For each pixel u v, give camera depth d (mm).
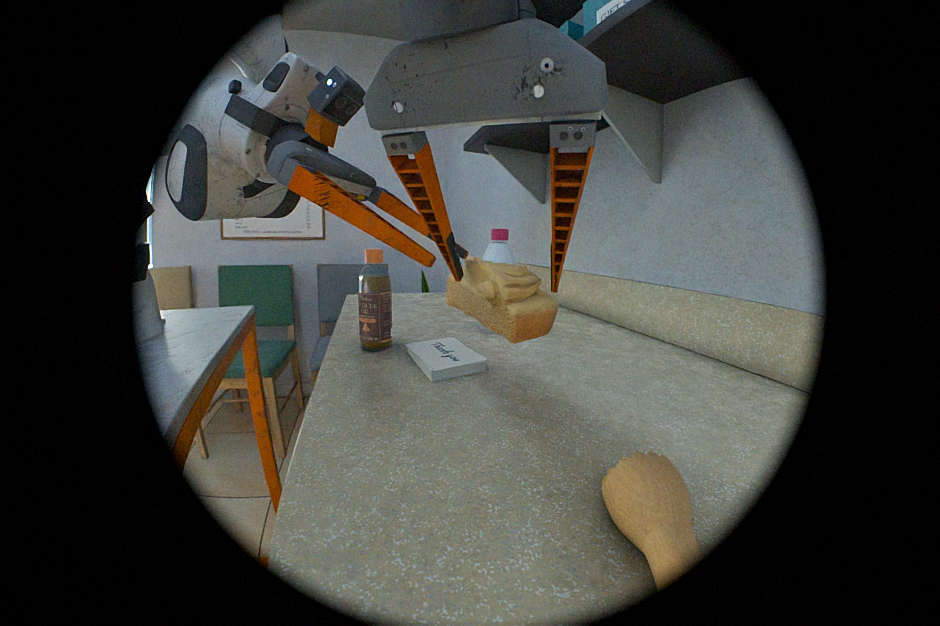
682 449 233
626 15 301
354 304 764
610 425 273
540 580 132
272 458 645
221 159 290
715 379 367
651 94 484
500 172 1219
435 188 217
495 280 235
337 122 285
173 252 1579
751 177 387
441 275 2197
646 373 391
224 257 1698
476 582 131
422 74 145
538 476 209
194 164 271
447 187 2025
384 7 1496
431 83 147
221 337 399
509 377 372
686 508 132
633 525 136
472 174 1542
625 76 437
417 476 205
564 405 309
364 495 184
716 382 358
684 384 356
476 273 259
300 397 1800
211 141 273
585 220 750
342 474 201
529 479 206
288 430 1599
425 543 153
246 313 541
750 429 251
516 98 141
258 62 318
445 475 208
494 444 245
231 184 315
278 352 1491
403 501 182
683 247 505
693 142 471
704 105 442
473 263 259
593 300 706
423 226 334
